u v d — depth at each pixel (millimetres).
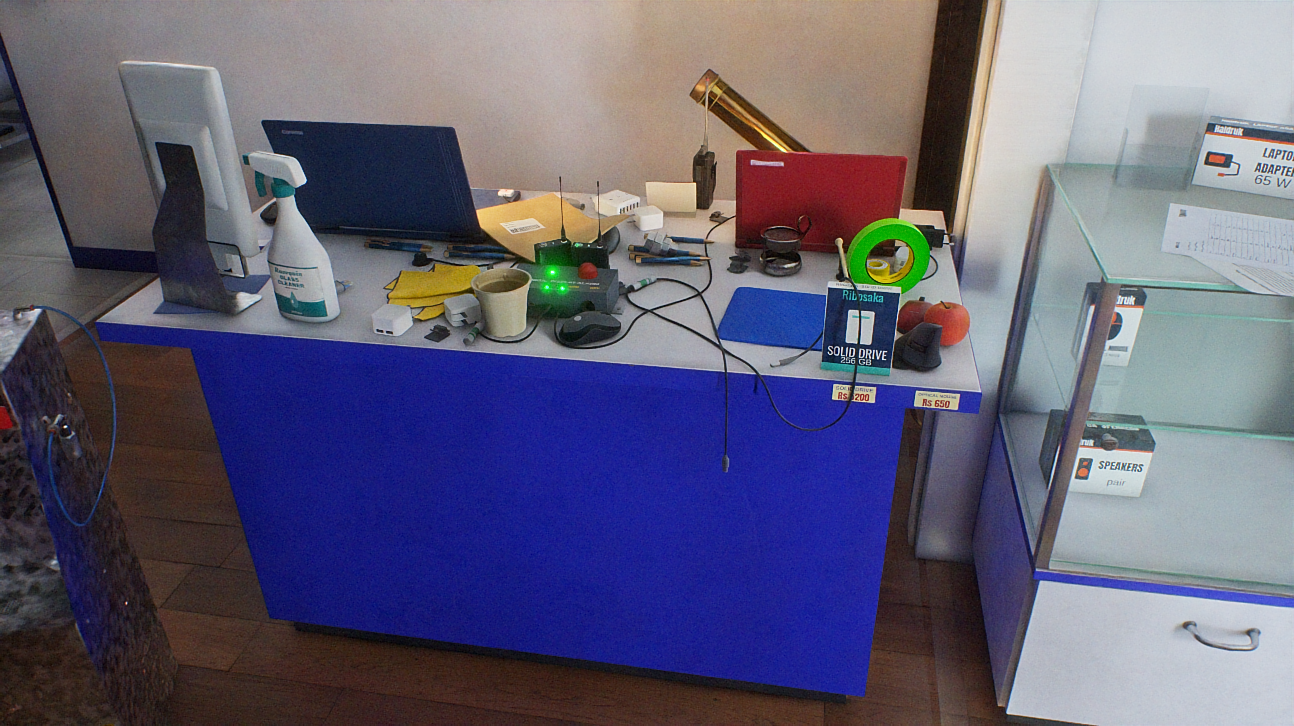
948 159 2870
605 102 3014
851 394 1374
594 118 3047
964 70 2736
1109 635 1615
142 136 1514
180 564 2242
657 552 1717
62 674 1538
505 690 1907
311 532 1853
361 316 1572
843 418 1507
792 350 1451
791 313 1547
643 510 1674
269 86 3196
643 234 1853
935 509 2139
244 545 2296
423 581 1865
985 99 1728
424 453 1701
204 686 1927
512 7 2919
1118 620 1596
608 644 1858
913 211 1934
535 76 3013
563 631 1863
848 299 1335
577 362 1438
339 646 2014
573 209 1937
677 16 2844
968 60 2721
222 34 3134
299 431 1729
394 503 1775
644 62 2929
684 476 1621
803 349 1454
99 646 1580
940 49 2720
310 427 1719
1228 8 1558
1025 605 1641
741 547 1676
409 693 1904
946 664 1946
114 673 1627
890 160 1606
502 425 1637
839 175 1642
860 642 1736
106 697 1582
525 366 1458
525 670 1950
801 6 2767
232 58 3170
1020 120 1693
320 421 1708
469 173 3221
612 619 1822
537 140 3118
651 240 1728
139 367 3043
